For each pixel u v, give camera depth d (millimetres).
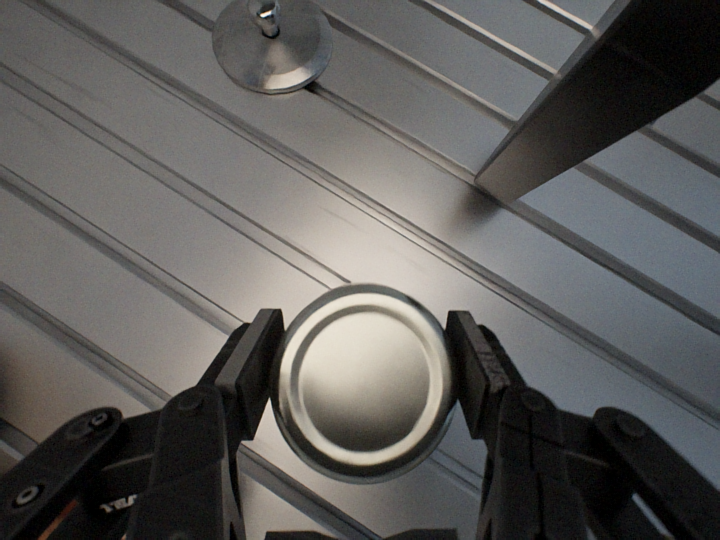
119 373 163
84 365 156
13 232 166
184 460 54
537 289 178
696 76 67
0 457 146
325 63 193
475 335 92
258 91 190
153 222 172
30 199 176
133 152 191
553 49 211
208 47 195
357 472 85
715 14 60
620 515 65
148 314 162
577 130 99
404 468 86
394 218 188
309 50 190
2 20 190
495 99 201
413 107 196
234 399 73
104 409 64
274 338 99
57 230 168
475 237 182
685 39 65
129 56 198
